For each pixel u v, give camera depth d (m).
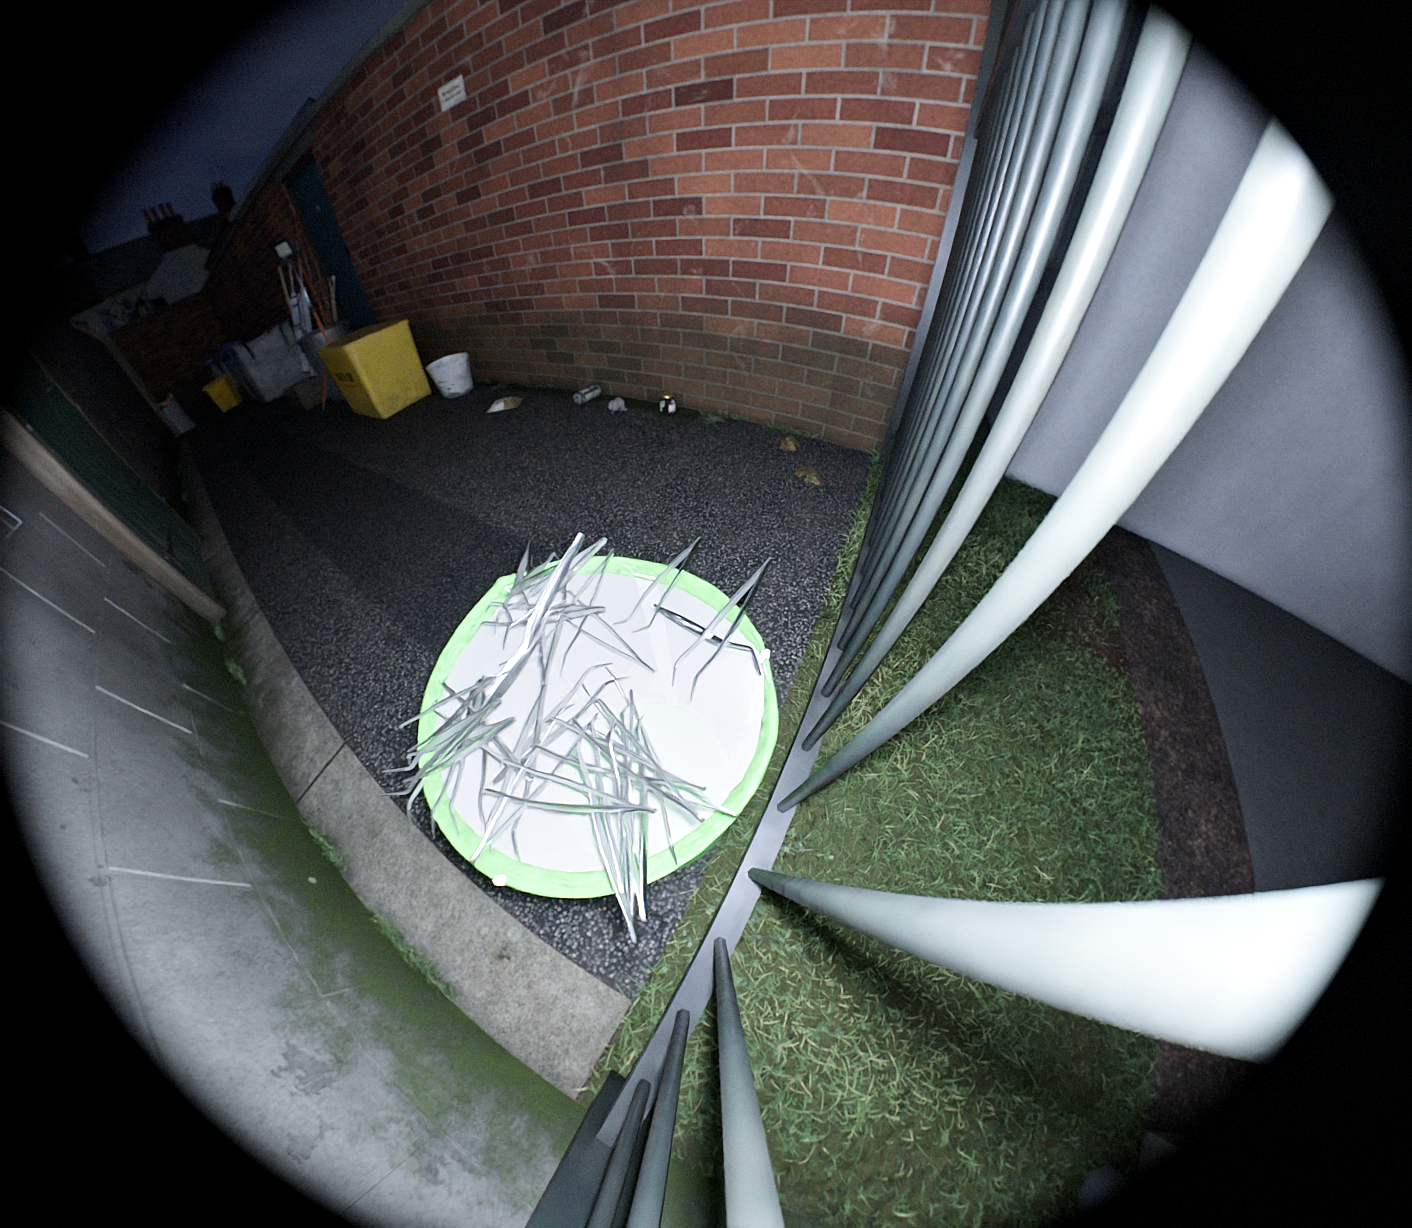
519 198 1.191
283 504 1.358
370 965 0.355
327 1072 0.169
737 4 0.509
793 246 1.023
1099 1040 0.304
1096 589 0.998
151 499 0.857
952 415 0.326
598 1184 0.165
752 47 0.595
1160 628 0.891
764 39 0.570
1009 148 0.231
